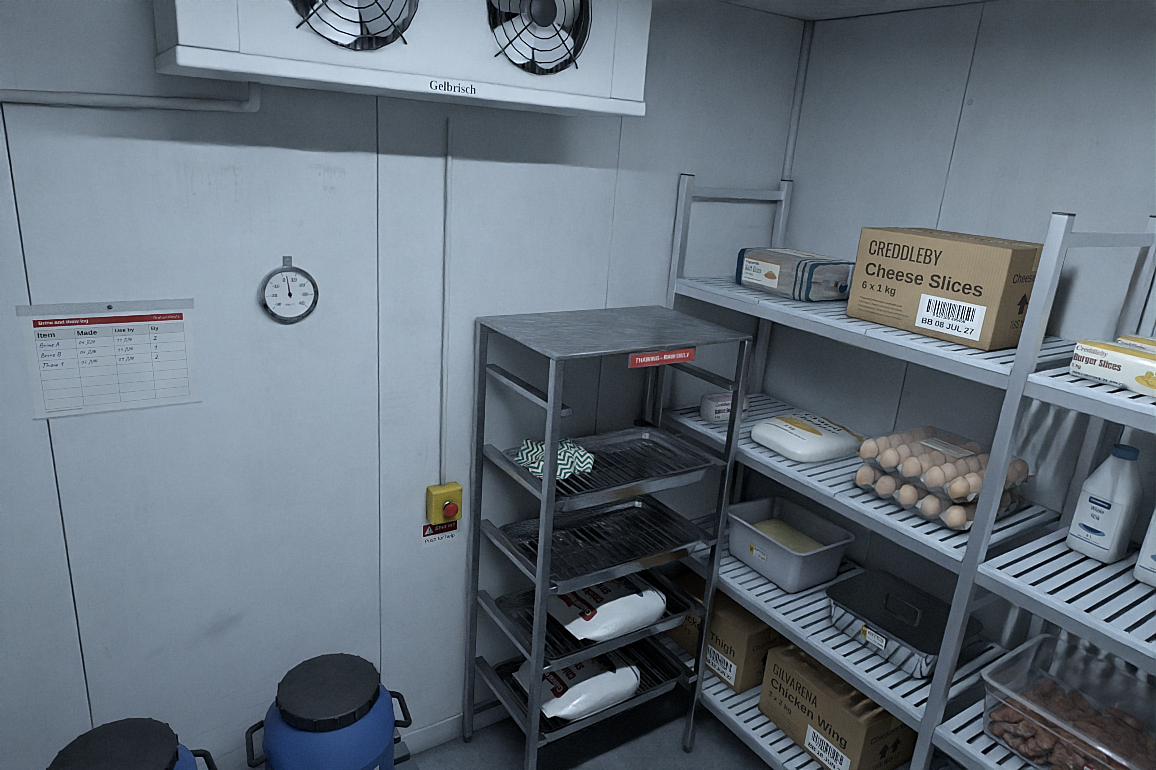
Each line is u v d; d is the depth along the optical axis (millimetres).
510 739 2393
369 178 1740
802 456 2038
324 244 1728
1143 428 1306
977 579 1586
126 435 1615
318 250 1724
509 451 2065
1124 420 1329
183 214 1554
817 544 2315
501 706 2447
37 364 1489
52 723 1703
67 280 1477
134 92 1449
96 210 1470
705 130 2240
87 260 1486
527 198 1980
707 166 2284
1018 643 2000
